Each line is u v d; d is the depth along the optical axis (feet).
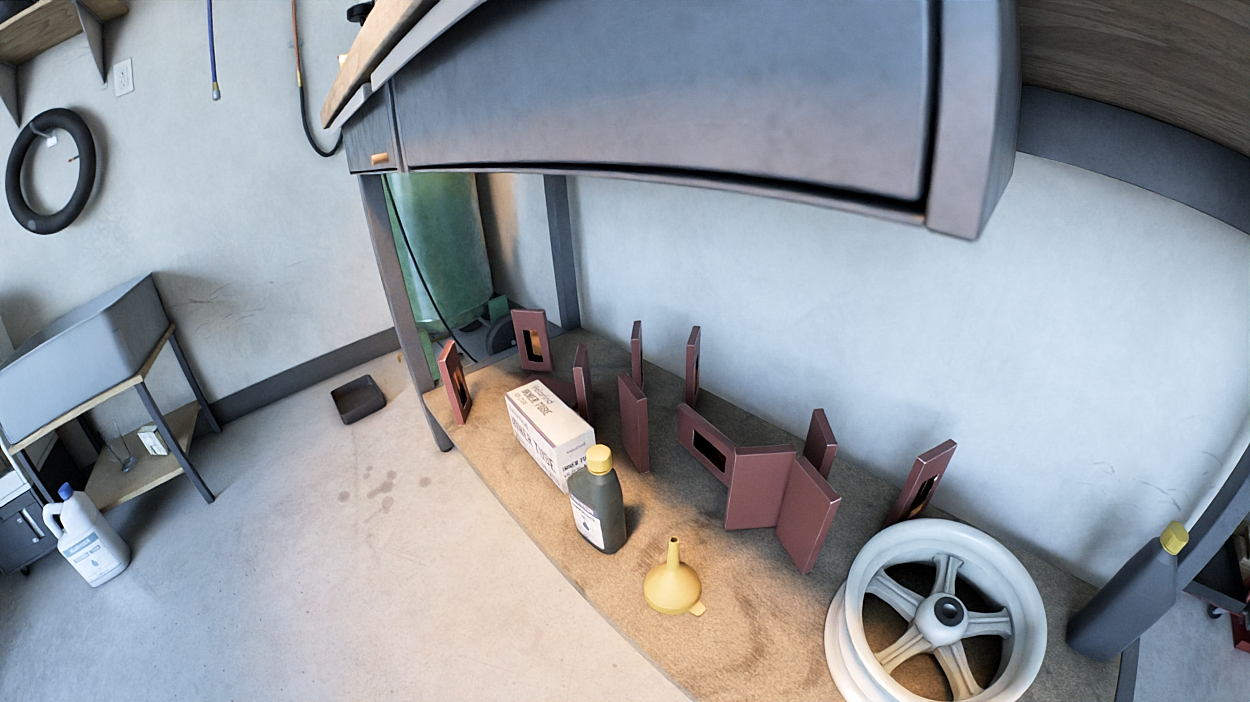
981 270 1.608
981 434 1.829
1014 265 1.474
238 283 3.605
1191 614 1.025
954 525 1.519
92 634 1.198
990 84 0.201
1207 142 0.493
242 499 2.869
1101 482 1.311
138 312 2.310
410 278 3.883
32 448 1.469
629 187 3.201
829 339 2.407
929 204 0.275
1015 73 0.420
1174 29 0.188
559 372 3.406
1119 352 1.158
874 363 2.228
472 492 3.140
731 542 1.957
